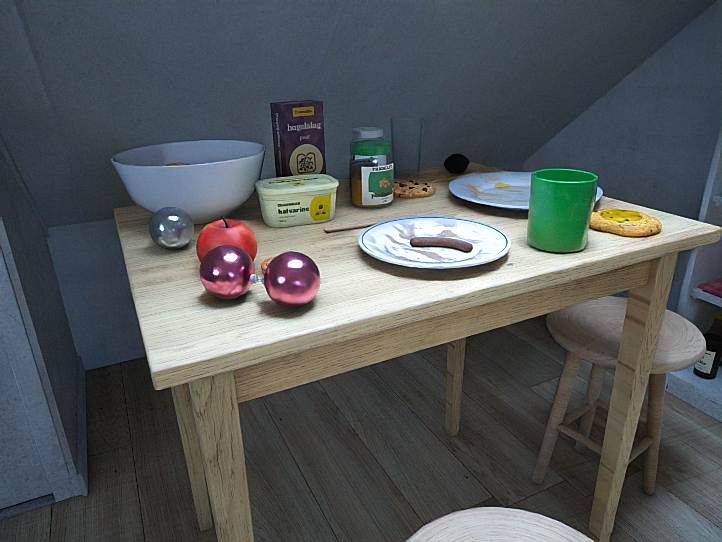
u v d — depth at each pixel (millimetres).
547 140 2227
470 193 945
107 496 1310
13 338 1116
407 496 1287
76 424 1460
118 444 1486
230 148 955
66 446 1260
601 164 2028
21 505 1284
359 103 1502
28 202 1425
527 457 1399
